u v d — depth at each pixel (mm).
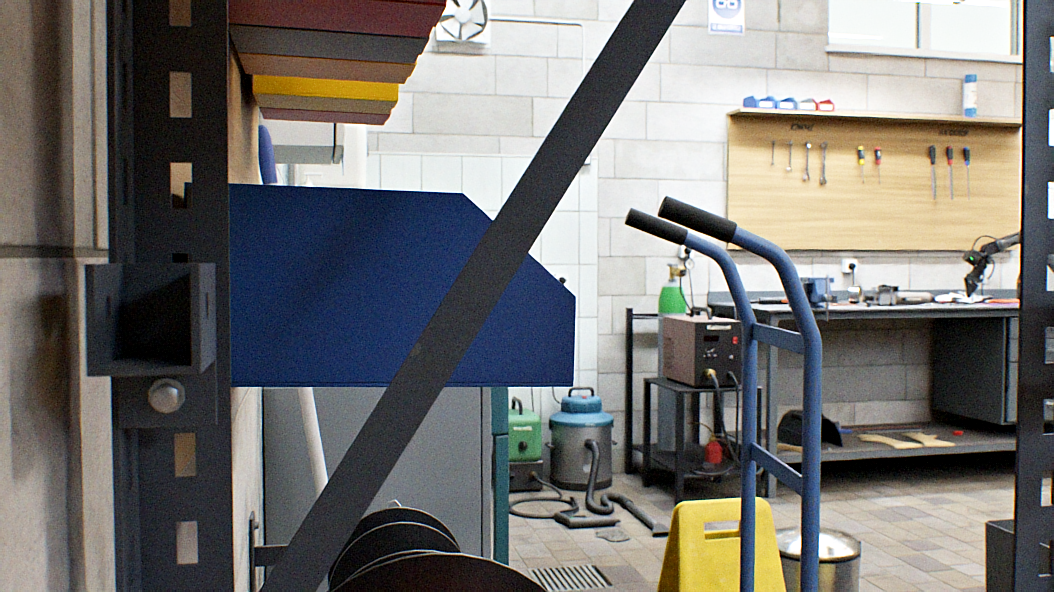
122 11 386
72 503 395
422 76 4605
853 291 4760
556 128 450
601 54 454
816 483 1329
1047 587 521
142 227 412
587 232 4813
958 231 5244
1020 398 513
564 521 3925
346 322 577
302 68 938
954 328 5029
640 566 3409
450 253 590
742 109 4791
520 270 600
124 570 381
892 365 5226
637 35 457
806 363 1328
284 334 570
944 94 5236
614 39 455
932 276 5259
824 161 5021
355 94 1113
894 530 3839
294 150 1784
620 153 4837
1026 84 506
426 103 4615
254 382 568
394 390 438
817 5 5048
